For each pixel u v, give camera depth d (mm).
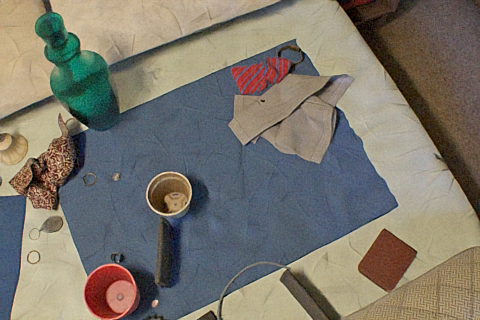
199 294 965
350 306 948
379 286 959
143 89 1149
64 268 992
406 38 1880
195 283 973
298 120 1087
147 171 1067
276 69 1115
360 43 1150
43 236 1019
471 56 1844
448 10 1933
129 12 1082
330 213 1019
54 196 1029
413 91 1788
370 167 1056
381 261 970
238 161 1070
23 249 1009
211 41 1195
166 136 1098
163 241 923
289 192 1039
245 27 1210
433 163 1031
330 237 1000
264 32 1203
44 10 1163
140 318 949
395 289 923
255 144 1084
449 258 968
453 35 1884
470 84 1795
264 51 1179
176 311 952
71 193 1053
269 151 1077
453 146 1699
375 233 1004
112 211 1035
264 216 1021
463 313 820
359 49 1146
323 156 1068
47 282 981
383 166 1053
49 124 1122
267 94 1110
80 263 996
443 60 1838
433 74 1814
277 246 996
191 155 1078
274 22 1212
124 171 1069
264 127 1071
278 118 1080
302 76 1123
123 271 905
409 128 1064
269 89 1121
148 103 1132
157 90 1147
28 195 1025
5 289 972
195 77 1157
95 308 888
